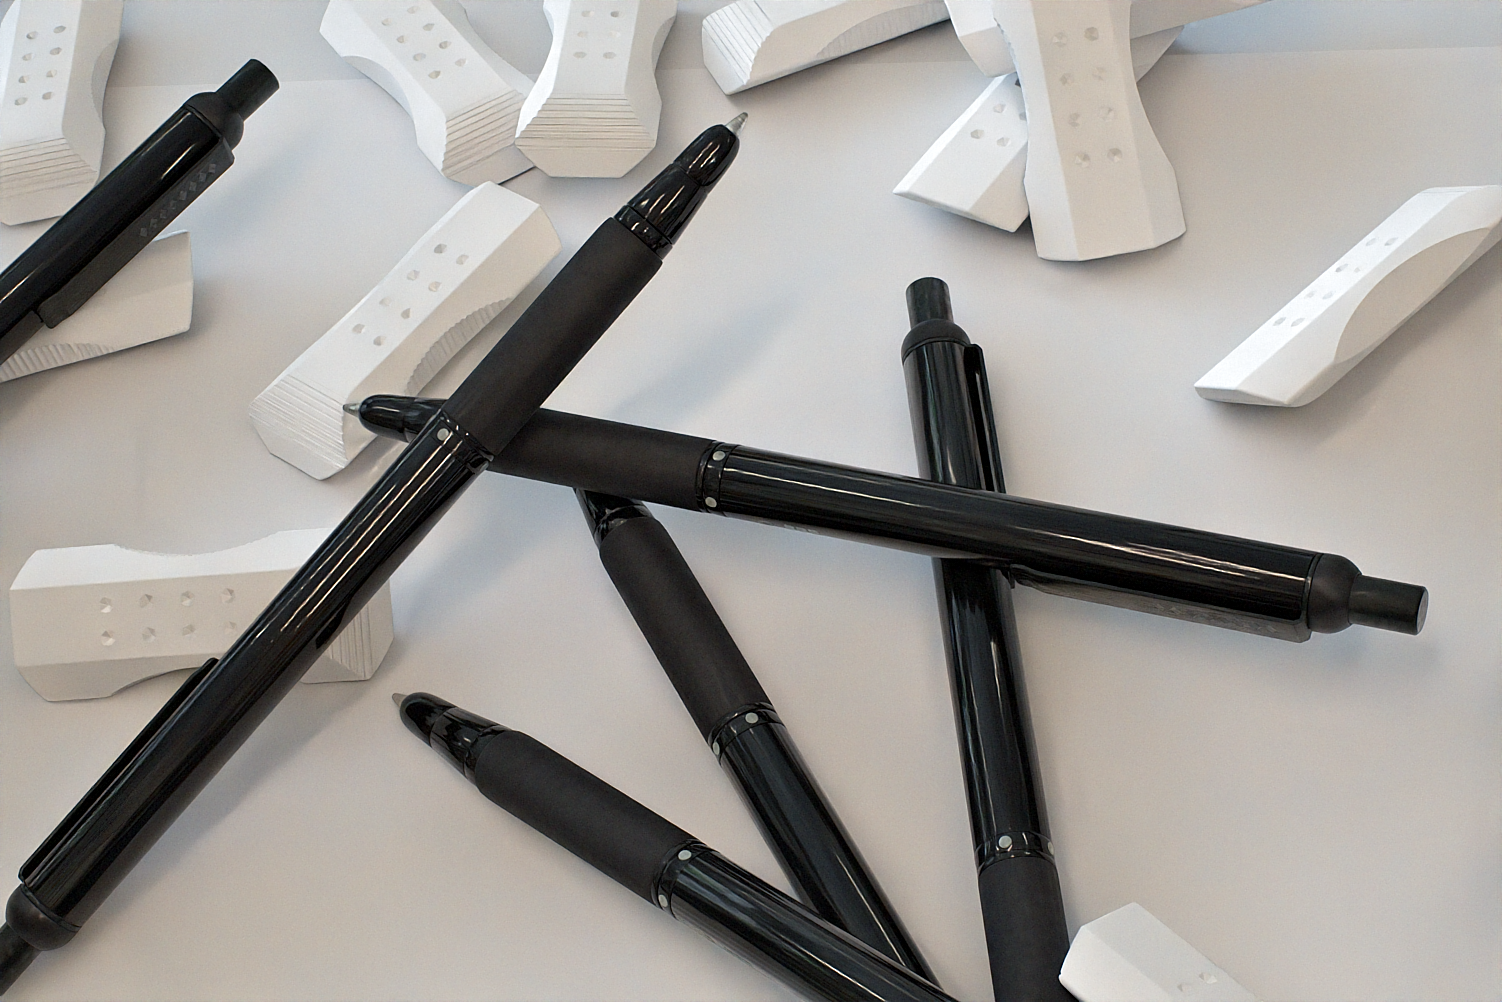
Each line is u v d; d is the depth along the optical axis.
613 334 0.444
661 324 0.443
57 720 0.427
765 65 0.462
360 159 0.478
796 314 0.439
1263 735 0.385
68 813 0.409
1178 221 0.431
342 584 0.404
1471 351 0.410
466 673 0.416
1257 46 0.453
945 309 0.424
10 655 0.435
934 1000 0.356
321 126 0.486
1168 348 0.421
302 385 0.440
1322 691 0.387
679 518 0.422
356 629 0.418
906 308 0.435
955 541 0.390
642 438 0.407
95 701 0.427
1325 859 0.376
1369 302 0.403
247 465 0.444
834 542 0.414
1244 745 0.385
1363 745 0.382
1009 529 0.387
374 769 0.412
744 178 0.458
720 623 0.403
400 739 0.413
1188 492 0.407
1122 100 0.430
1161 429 0.413
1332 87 0.444
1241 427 0.410
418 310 0.443
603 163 0.455
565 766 0.394
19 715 0.429
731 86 0.465
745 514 0.402
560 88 0.459
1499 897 0.368
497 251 0.447
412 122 0.482
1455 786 0.376
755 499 0.400
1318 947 0.370
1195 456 0.409
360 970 0.398
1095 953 0.362
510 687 0.414
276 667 0.404
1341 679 0.387
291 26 0.505
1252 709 0.388
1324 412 0.409
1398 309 0.405
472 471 0.408
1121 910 0.369
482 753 0.398
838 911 0.377
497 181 0.466
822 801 0.386
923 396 0.414
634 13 0.473
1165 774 0.386
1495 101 0.435
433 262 0.448
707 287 0.445
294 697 0.420
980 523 0.389
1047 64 0.432
